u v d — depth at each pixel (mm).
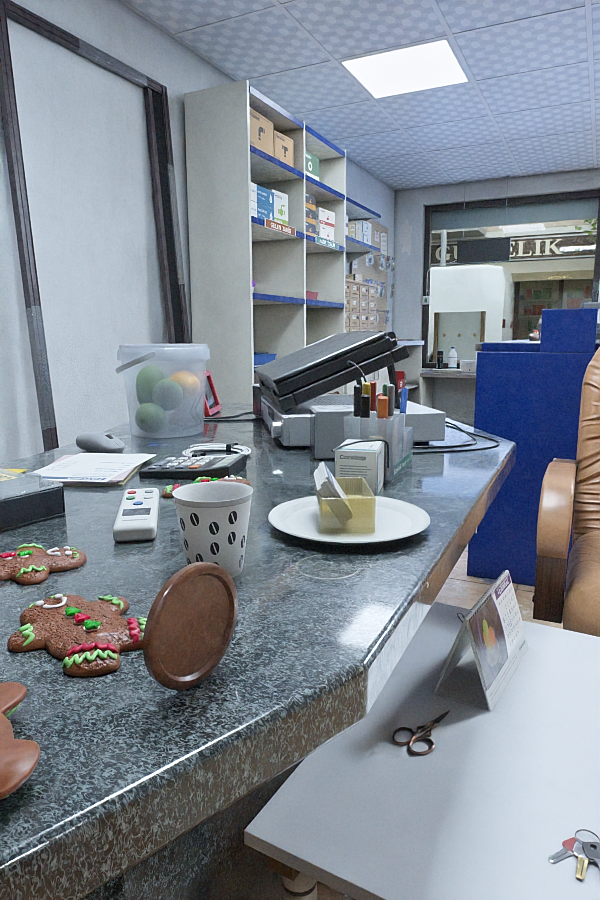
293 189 3378
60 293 2375
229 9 2602
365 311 4711
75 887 279
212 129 2878
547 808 692
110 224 2585
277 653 424
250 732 345
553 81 3359
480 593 2247
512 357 2202
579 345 2096
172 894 606
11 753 299
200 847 647
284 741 364
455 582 2350
